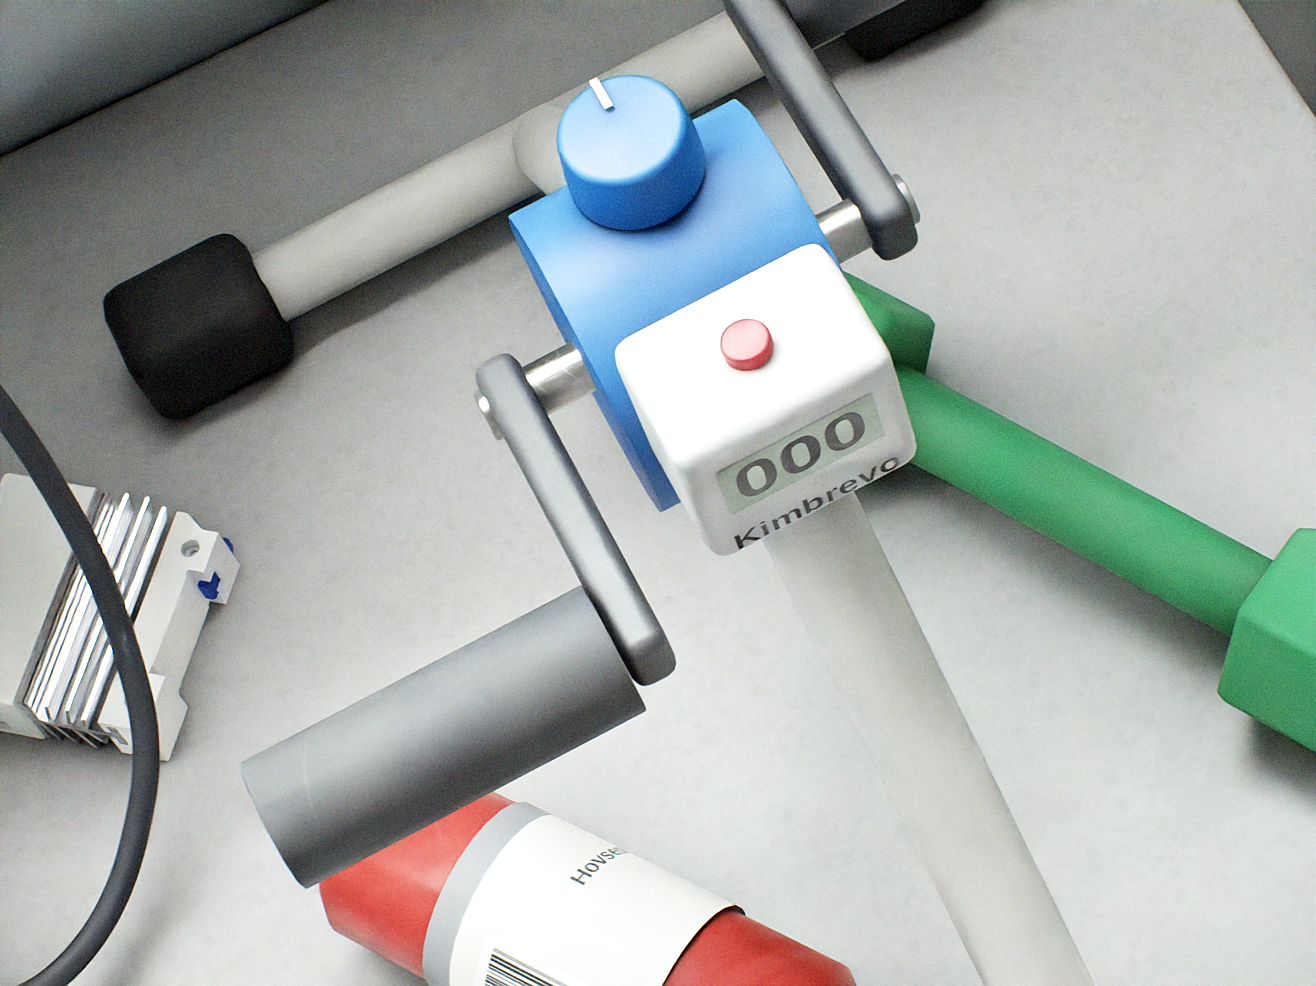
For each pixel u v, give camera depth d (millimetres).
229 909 1067
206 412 1151
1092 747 1035
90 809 1092
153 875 1077
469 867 996
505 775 855
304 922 1060
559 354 901
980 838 914
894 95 1155
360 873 1008
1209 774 1024
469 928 992
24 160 1214
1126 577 1028
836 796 1044
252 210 1185
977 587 1067
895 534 1080
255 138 1199
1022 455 1039
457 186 1136
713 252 866
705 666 1073
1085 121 1136
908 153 1144
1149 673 1042
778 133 1157
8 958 1074
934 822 913
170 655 1096
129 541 1101
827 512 889
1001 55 1154
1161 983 998
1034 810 1030
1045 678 1048
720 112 895
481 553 1106
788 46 926
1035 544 1069
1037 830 1027
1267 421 1073
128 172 1203
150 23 1200
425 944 999
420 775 847
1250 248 1102
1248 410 1076
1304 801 1014
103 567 1030
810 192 1144
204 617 1115
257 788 848
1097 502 1028
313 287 1136
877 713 904
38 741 1107
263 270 1134
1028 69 1150
